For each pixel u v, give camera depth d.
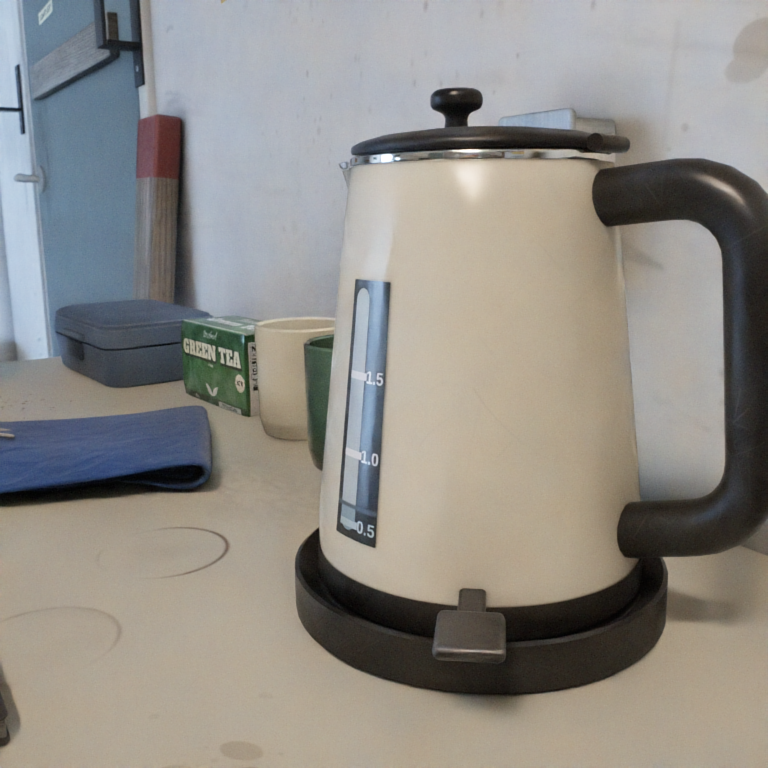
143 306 1.029
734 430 0.326
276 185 0.967
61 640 0.388
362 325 0.359
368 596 0.364
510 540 0.340
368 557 0.361
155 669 0.362
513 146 0.333
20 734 0.319
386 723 0.322
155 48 1.257
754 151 0.464
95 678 0.356
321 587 0.406
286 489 0.589
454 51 0.671
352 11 0.791
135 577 0.452
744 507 0.327
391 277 0.346
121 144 1.463
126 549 0.490
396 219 0.343
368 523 0.359
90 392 0.906
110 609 0.417
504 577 0.341
